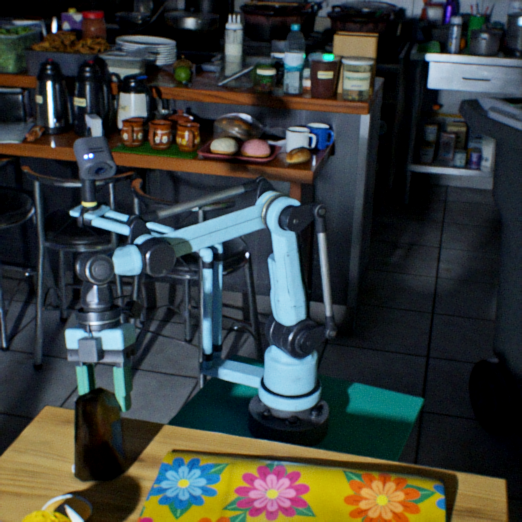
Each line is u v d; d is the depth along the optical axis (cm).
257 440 141.4
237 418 168.0
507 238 247.9
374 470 131.8
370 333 341.8
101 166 154.1
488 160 475.6
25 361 312.4
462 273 402.4
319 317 340.3
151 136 288.5
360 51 308.8
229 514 123.3
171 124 305.8
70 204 347.2
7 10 545.8
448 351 329.7
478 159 472.5
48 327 338.0
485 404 274.0
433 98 515.5
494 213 485.8
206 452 137.9
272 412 160.6
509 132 230.8
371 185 351.9
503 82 445.0
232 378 168.3
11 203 318.6
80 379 129.8
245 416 168.8
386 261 413.4
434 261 415.3
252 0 475.5
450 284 389.9
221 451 138.2
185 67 323.4
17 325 338.8
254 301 301.4
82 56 320.4
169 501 125.6
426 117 520.8
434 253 425.2
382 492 126.6
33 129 303.3
